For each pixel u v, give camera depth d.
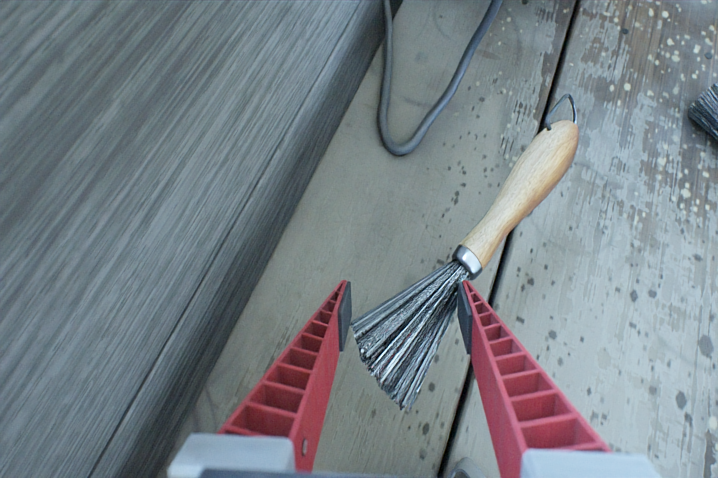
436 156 0.326
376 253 0.296
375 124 0.343
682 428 0.239
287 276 0.293
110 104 0.180
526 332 0.266
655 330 0.261
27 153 0.155
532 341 0.264
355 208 0.312
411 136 0.335
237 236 0.310
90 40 0.164
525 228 0.296
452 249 0.293
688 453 0.233
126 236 0.211
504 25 0.378
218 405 0.261
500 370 0.136
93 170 0.182
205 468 0.083
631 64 0.350
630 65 0.349
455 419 0.270
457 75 0.309
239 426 0.116
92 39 0.164
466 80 0.355
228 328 0.339
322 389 0.142
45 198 0.166
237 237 0.310
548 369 0.256
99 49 0.168
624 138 0.321
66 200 0.175
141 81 0.191
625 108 0.332
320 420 0.138
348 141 0.337
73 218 0.180
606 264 0.281
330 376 0.157
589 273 0.279
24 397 0.184
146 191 0.214
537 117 0.334
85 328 0.204
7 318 0.167
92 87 0.170
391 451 0.244
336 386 0.261
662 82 0.340
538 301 0.274
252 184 0.307
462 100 0.346
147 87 0.195
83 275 0.194
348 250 0.298
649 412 0.243
